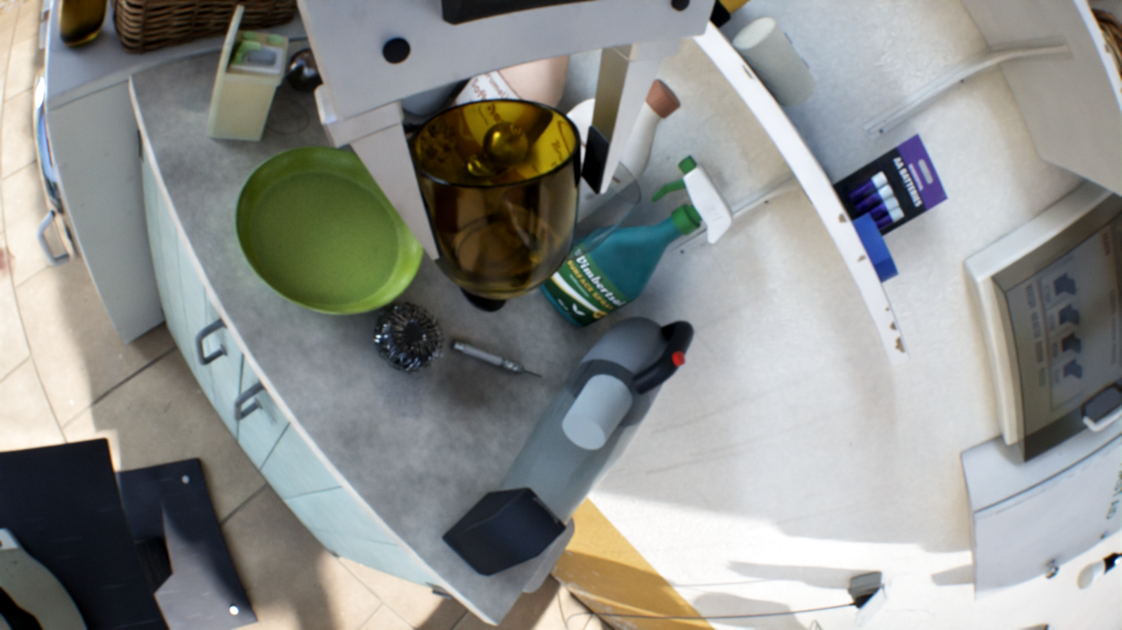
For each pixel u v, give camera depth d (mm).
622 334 529
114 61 261
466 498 389
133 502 599
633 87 145
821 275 499
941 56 290
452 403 427
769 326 569
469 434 424
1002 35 197
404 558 423
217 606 630
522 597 1204
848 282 482
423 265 476
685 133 508
